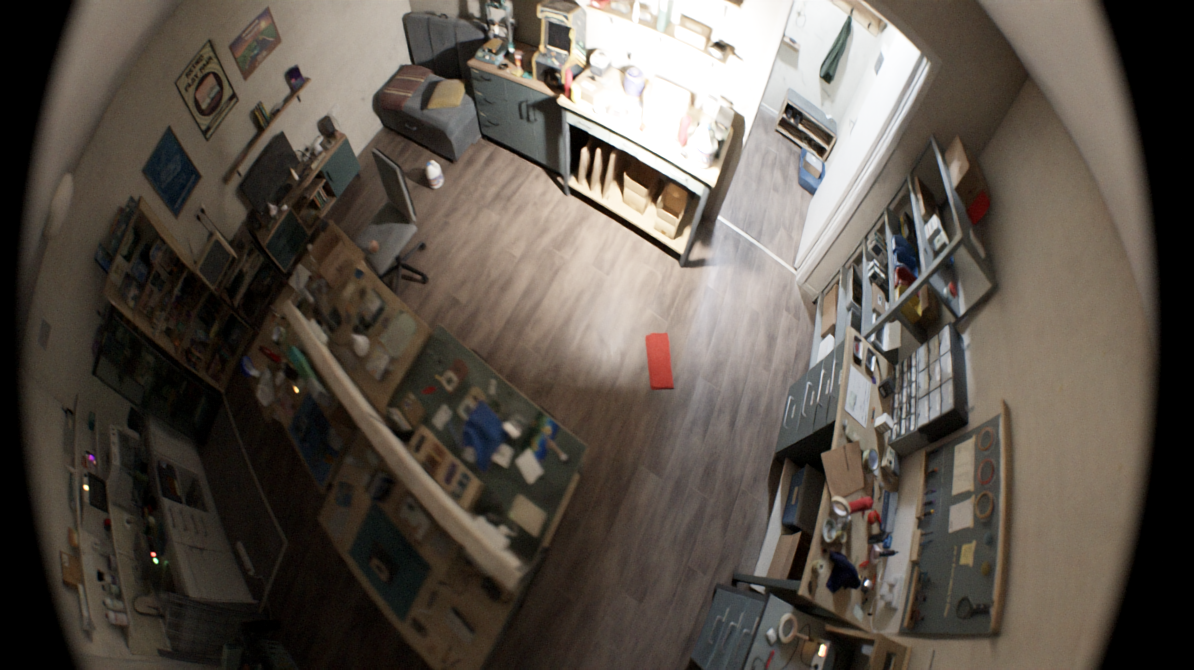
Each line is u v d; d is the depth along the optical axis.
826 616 1.398
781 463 2.266
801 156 3.436
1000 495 0.584
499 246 2.886
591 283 2.776
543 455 1.541
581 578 1.995
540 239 2.922
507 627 1.753
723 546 2.071
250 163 2.080
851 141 2.310
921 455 1.175
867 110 2.041
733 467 2.271
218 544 1.518
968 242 0.915
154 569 0.747
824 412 1.706
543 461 1.531
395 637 1.744
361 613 1.767
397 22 3.040
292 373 1.509
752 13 1.674
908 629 0.829
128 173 0.750
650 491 2.210
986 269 0.872
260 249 2.360
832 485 1.353
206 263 1.675
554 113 2.620
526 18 2.619
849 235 2.212
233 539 1.739
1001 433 0.640
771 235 3.067
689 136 2.225
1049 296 0.464
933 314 1.333
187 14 0.815
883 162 1.662
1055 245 0.422
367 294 1.828
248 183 2.042
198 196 1.600
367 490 1.154
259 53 1.704
